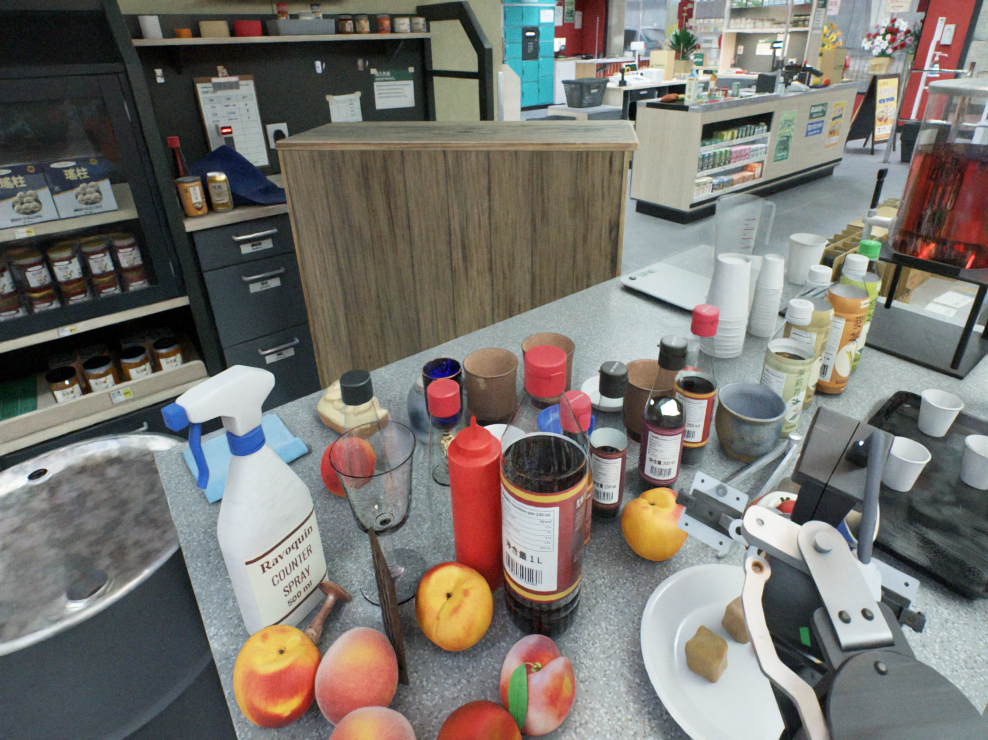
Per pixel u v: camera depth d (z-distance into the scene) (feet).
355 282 5.602
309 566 1.877
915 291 6.350
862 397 2.969
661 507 2.041
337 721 1.506
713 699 1.622
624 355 3.410
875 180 20.022
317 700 1.535
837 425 1.090
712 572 1.939
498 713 1.406
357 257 5.482
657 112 15.594
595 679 1.708
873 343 3.412
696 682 1.665
